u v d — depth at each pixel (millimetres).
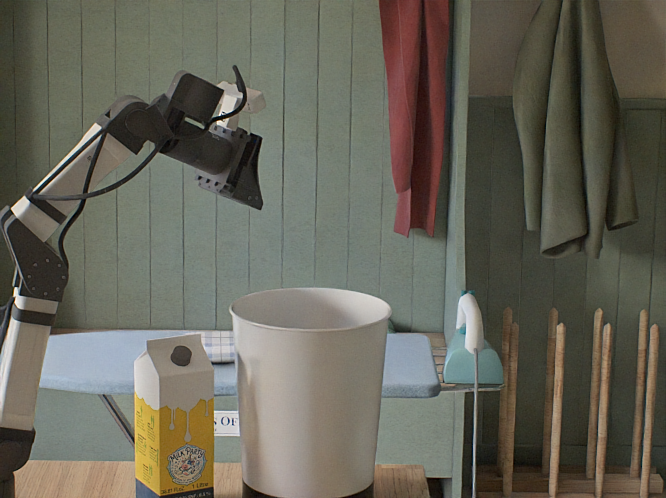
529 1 5130
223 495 2805
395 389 3473
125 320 5309
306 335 2616
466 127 4957
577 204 4975
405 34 4996
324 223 5252
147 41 5121
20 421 2635
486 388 3522
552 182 4974
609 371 5076
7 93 5149
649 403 5097
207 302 5301
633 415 5409
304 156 5205
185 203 5231
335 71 5150
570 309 5329
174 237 5254
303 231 5256
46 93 5151
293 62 5142
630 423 5415
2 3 5089
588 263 5298
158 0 5095
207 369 2682
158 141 2619
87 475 2879
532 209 5027
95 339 3732
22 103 5156
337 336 2624
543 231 4996
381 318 2774
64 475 2877
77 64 5133
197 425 2693
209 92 2611
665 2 5136
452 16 5119
